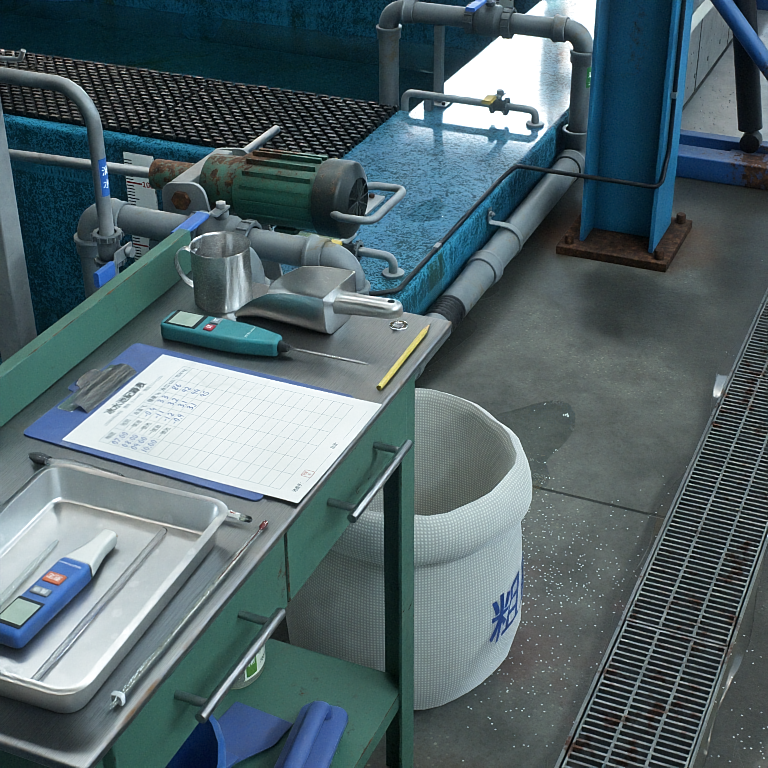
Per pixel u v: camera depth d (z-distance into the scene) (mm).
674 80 3531
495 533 2157
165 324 1774
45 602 1310
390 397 1666
